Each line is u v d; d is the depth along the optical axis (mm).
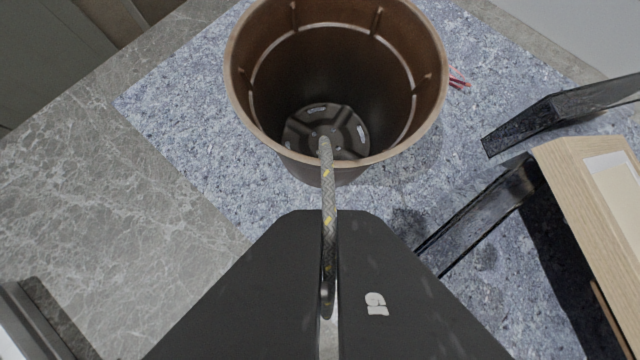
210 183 330
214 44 385
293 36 249
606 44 358
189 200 325
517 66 384
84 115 353
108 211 320
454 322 57
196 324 58
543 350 288
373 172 338
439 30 399
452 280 305
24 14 584
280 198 327
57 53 676
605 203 202
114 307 293
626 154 319
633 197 272
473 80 377
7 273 300
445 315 59
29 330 271
